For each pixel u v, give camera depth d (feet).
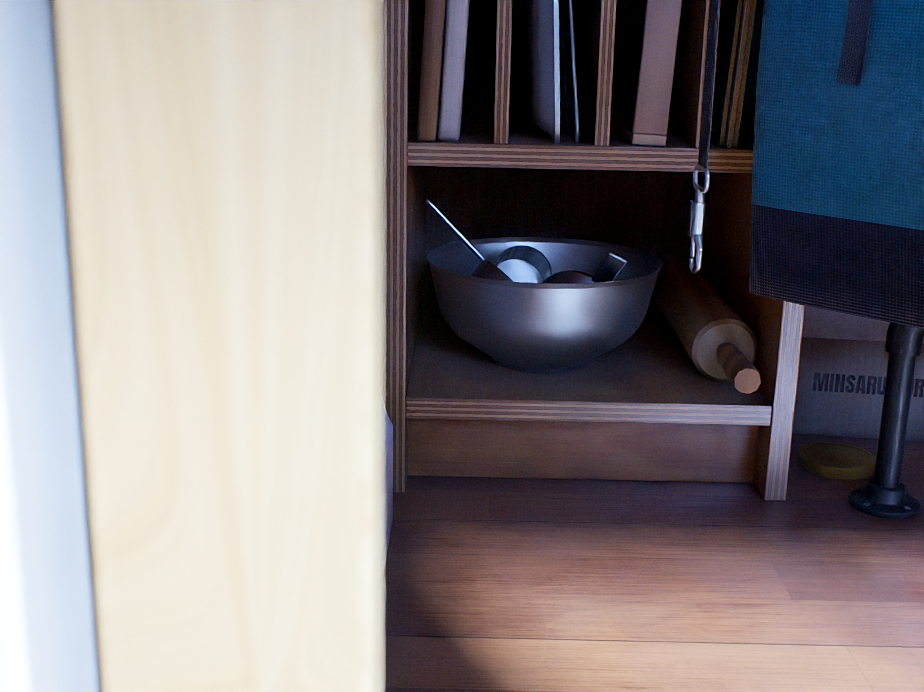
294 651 0.567
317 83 0.495
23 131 0.506
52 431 0.550
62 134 0.554
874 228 2.805
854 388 3.946
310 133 0.501
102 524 0.550
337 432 0.537
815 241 2.908
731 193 3.972
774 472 3.428
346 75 0.494
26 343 0.515
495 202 4.597
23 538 0.516
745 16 3.118
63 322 0.561
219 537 0.551
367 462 0.543
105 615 0.563
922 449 3.902
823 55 2.796
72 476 0.579
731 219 3.963
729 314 3.591
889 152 2.742
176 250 0.515
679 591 2.901
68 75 0.495
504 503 3.400
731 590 2.912
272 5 0.487
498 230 4.627
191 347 0.527
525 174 4.567
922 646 2.670
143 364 0.529
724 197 4.080
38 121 0.523
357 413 0.534
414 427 3.536
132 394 0.533
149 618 0.563
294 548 0.553
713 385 3.553
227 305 0.521
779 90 2.889
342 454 0.540
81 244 0.514
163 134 0.501
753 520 3.321
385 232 3.245
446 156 3.195
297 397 0.533
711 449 3.549
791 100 2.872
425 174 4.486
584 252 3.994
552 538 3.180
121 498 0.546
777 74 2.885
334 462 0.541
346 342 0.525
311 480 0.543
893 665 2.588
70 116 0.500
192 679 0.571
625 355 3.848
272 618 0.562
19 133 0.502
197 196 0.508
